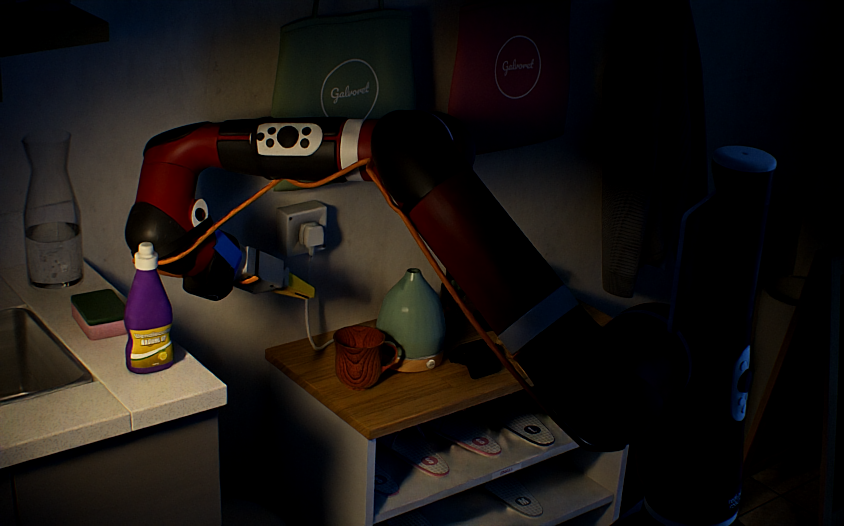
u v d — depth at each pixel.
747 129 3.040
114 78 2.038
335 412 2.242
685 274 1.605
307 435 2.352
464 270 1.634
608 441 1.618
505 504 2.612
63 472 1.644
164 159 1.895
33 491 1.626
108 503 1.704
